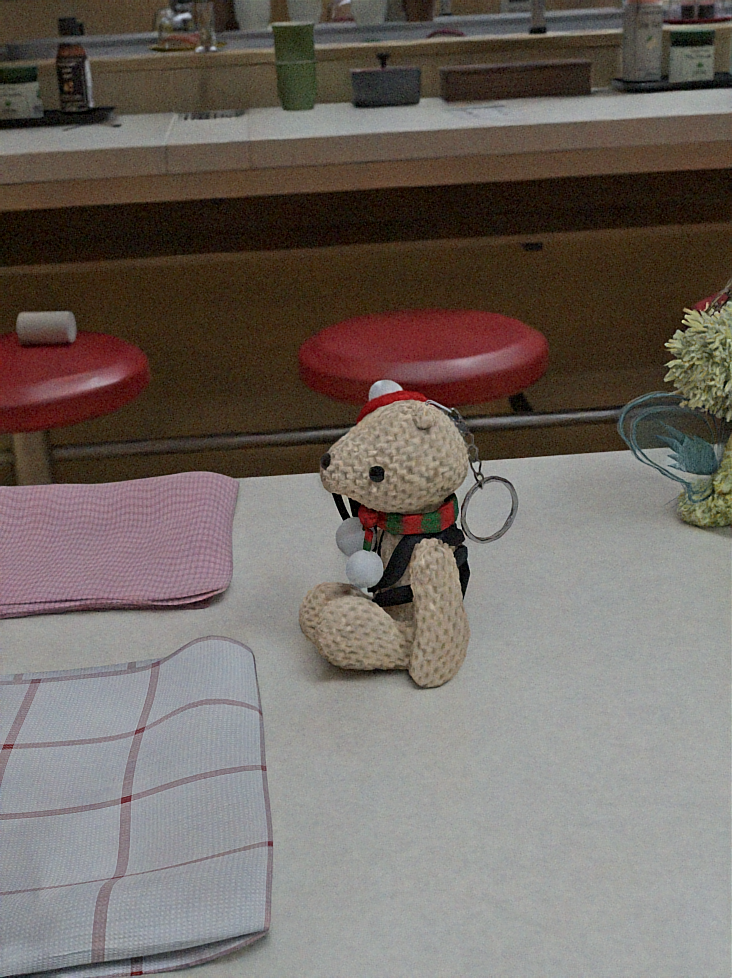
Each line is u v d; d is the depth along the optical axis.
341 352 1.967
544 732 0.548
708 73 2.472
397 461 0.559
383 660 0.586
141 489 0.772
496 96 2.466
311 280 2.599
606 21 2.799
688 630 0.622
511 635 0.625
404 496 0.565
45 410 1.882
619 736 0.543
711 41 2.457
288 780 0.525
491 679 0.589
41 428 1.894
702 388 0.684
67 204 2.135
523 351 1.959
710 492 0.721
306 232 2.504
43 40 2.820
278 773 0.530
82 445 2.510
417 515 0.576
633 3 2.430
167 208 2.532
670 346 0.697
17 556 0.718
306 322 2.626
